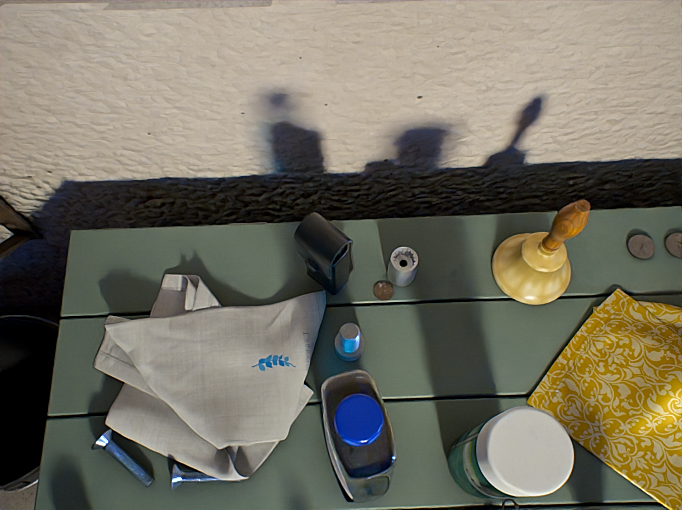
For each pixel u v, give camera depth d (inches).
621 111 27.52
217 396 25.12
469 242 28.44
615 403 25.76
